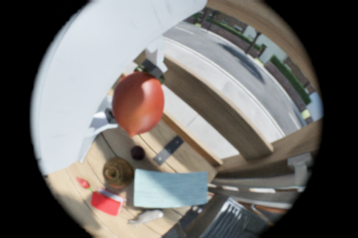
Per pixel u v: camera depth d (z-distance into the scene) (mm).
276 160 166
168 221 217
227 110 249
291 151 134
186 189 173
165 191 162
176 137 389
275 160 169
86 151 256
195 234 259
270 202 165
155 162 324
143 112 72
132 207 219
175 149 364
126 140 335
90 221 136
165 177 178
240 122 238
